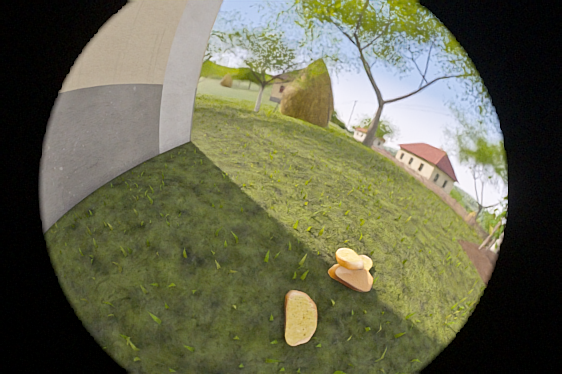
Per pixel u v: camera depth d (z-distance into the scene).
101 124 0.273
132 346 0.079
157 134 0.594
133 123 0.423
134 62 0.285
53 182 0.121
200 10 0.385
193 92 0.743
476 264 0.371
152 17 0.212
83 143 0.220
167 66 0.456
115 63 0.212
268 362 0.140
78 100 0.145
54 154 0.112
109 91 0.250
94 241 0.182
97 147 0.284
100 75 0.182
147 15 0.186
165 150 0.697
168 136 0.684
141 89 0.388
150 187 0.408
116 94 0.285
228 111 3.109
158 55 0.372
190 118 0.827
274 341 0.175
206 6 0.393
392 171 2.259
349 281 0.305
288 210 0.531
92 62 0.126
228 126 1.490
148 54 0.322
